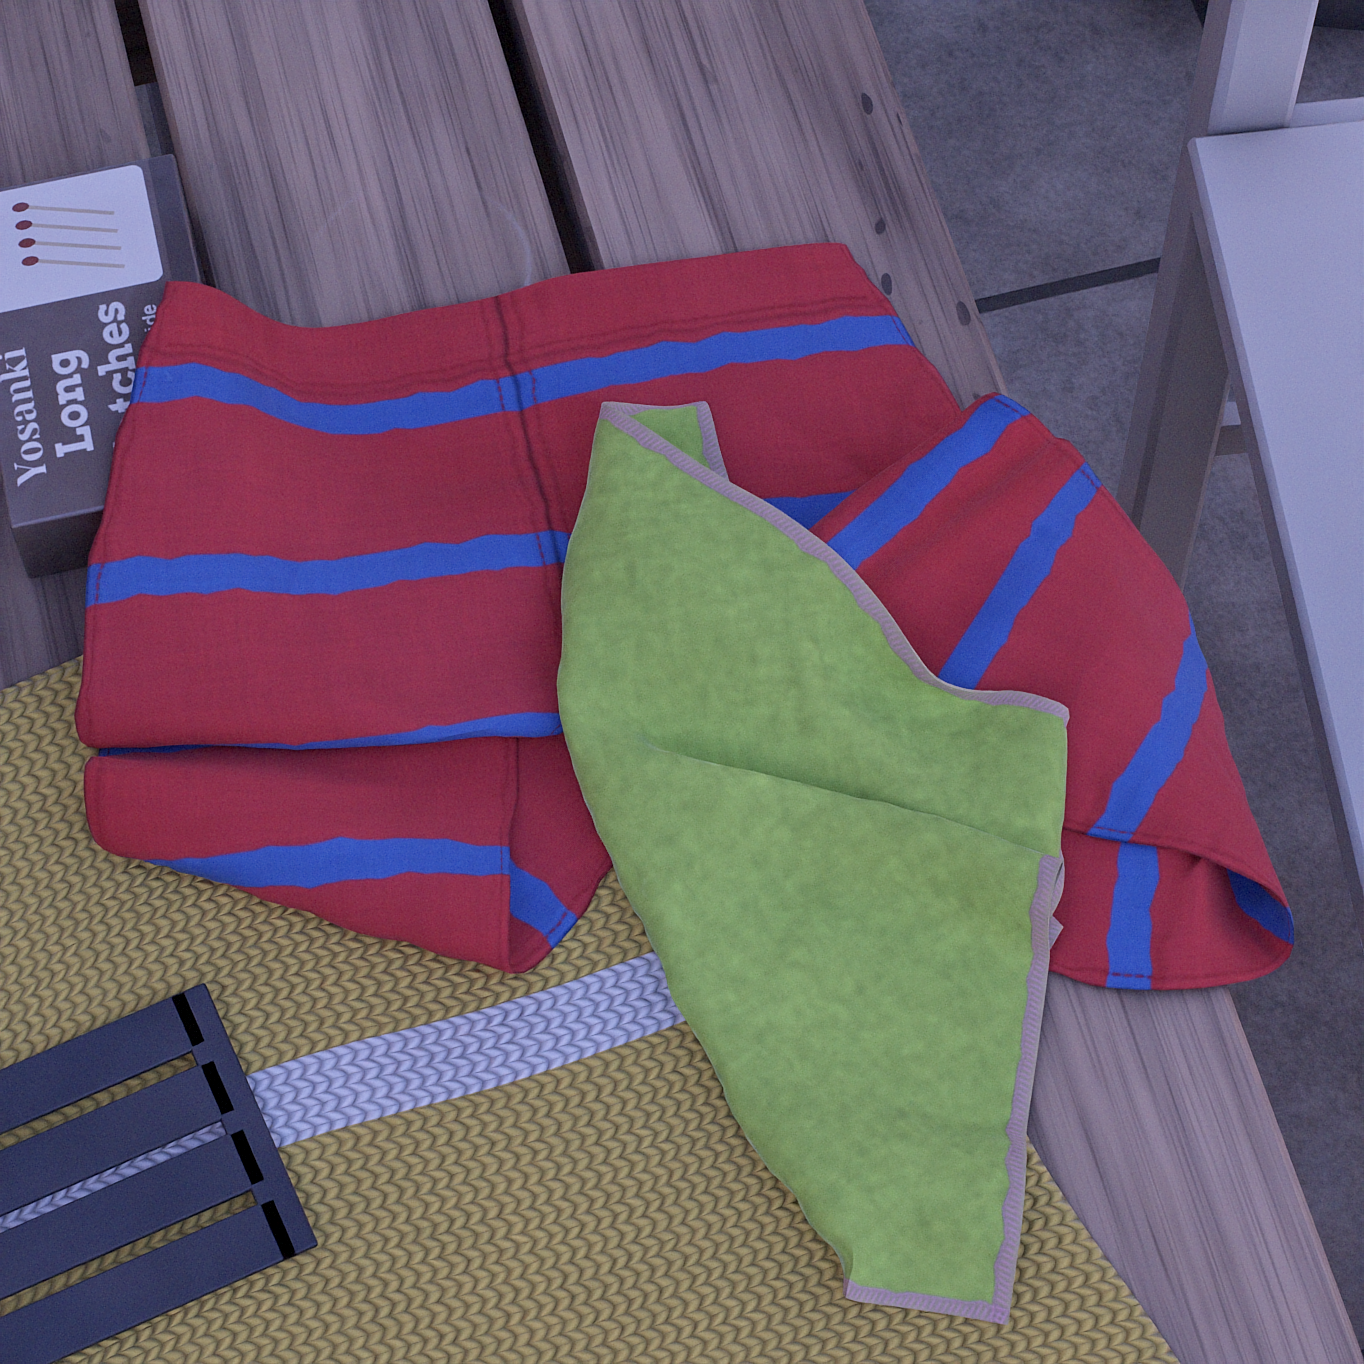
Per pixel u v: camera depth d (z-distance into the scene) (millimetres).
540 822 894
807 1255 842
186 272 946
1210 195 1354
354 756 900
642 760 881
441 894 869
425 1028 871
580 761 885
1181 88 1926
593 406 955
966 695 901
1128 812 891
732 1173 851
